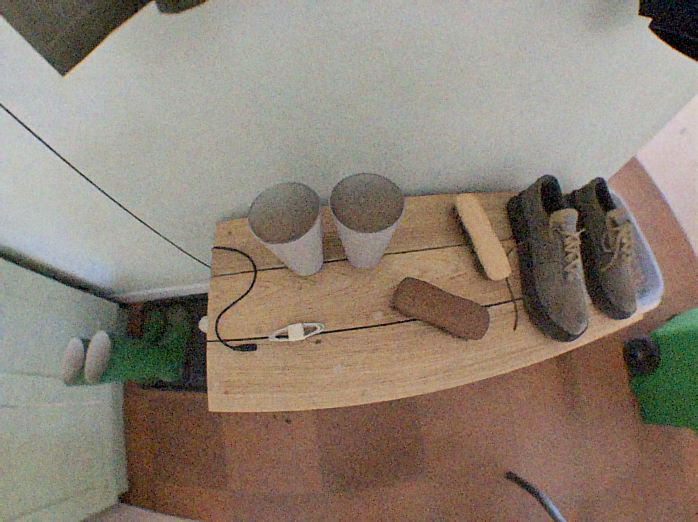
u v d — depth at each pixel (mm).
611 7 136
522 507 541
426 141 364
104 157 266
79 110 189
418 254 417
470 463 627
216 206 440
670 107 241
